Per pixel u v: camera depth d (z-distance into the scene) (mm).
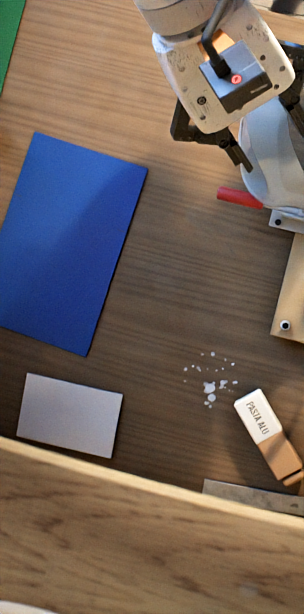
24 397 1007
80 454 1006
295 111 816
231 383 1018
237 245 1035
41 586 474
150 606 474
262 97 778
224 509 482
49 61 1056
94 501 480
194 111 762
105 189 1037
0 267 1025
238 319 1026
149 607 474
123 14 1063
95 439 1003
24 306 1021
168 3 685
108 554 477
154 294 1028
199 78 743
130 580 476
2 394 1012
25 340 1020
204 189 1041
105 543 478
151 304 1026
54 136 1046
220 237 1036
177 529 479
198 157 1045
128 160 1044
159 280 1029
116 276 1029
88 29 1060
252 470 1007
